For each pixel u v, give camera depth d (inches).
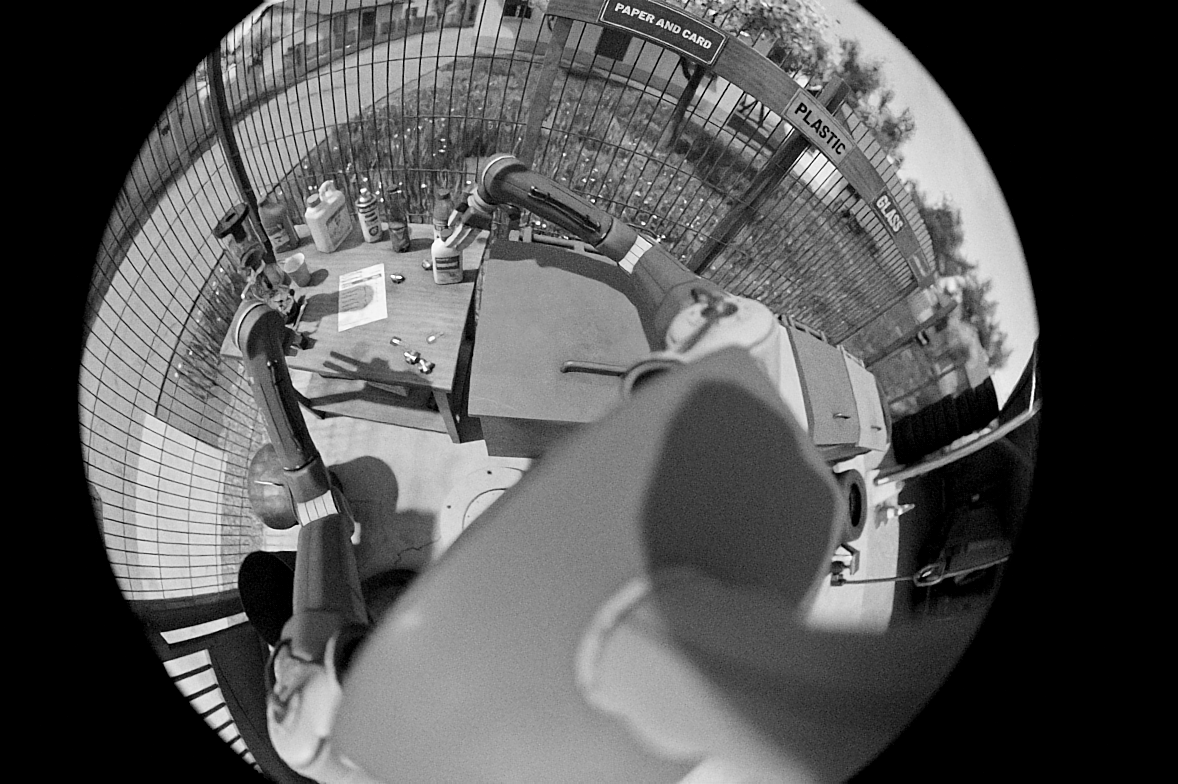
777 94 15.30
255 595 21.81
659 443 4.63
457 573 3.29
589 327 27.22
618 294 29.65
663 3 9.70
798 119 16.86
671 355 8.16
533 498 3.90
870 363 62.22
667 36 13.27
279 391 13.14
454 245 25.60
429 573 3.32
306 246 28.91
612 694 2.43
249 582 21.66
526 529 3.72
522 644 3.09
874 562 72.05
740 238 115.52
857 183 20.21
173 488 26.85
